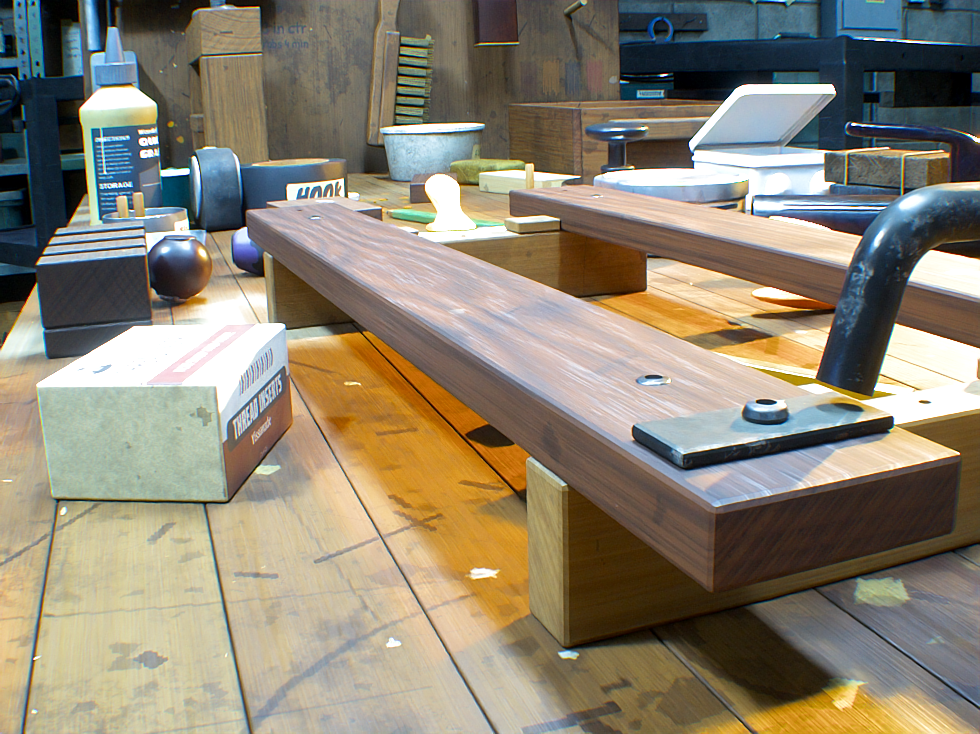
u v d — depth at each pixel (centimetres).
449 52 145.4
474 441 35.2
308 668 21.6
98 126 85.0
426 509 29.7
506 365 24.1
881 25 459.1
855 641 21.6
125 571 26.2
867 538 17.1
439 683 20.9
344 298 37.2
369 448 34.8
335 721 19.7
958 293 30.4
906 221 18.5
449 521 28.8
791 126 100.2
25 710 20.0
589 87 152.4
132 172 86.2
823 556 16.8
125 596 24.8
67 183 385.6
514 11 139.4
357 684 20.9
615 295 57.7
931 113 491.7
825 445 18.1
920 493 17.3
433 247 41.6
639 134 81.7
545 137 119.3
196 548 27.5
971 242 66.0
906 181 81.3
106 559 26.9
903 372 41.2
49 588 25.2
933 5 479.7
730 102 92.2
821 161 92.7
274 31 137.8
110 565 26.5
